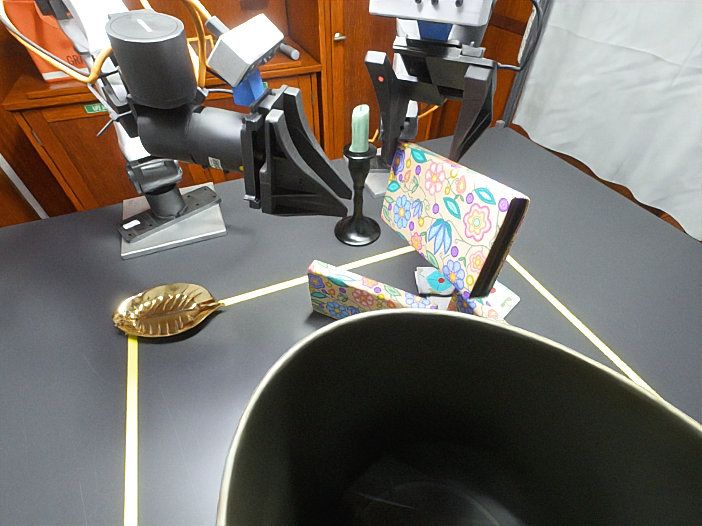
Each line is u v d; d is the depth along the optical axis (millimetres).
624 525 210
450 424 282
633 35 729
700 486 167
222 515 136
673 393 480
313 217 745
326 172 376
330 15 1248
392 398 263
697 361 515
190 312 560
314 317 564
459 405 261
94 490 396
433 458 307
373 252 671
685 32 647
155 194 659
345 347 211
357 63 1400
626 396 178
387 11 275
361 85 1467
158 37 267
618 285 617
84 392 475
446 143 983
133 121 352
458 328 208
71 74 329
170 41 270
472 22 252
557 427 221
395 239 698
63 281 614
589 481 222
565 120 901
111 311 569
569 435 218
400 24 587
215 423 448
